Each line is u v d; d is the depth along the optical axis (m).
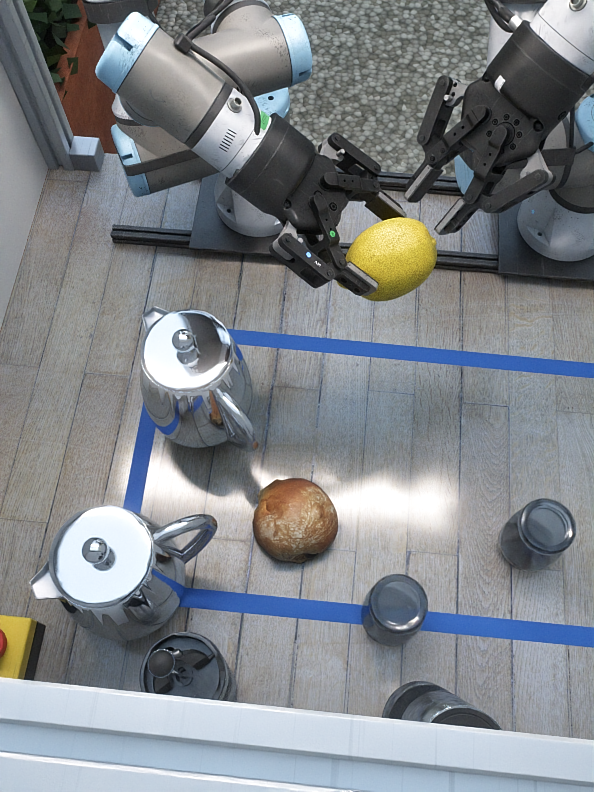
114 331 1.047
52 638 0.880
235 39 0.699
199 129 0.631
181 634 0.685
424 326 1.048
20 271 1.088
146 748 0.283
